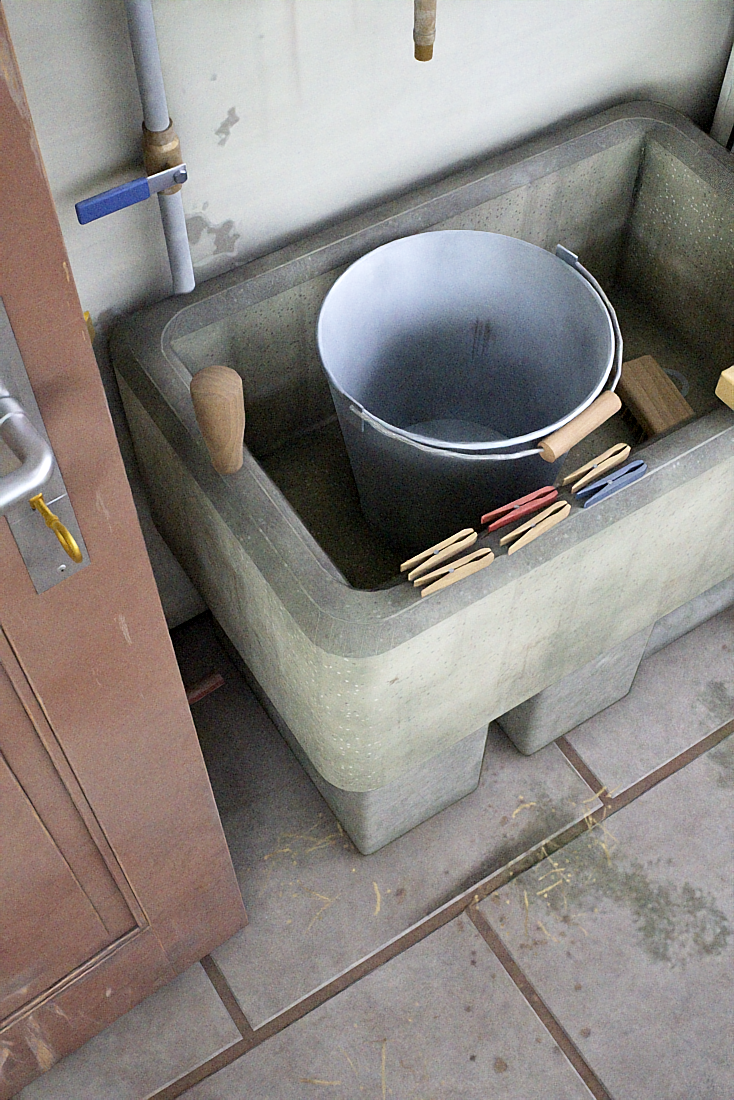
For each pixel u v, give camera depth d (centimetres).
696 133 135.5
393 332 130.9
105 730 92.8
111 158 108.7
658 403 139.1
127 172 110.8
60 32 97.0
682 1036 140.6
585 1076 138.5
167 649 90.5
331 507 136.8
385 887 150.8
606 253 151.7
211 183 117.3
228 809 156.6
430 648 105.0
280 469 139.9
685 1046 140.0
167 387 114.4
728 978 144.3
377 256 122.9
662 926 147.9
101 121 105.3
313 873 151.8
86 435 68.7
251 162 118.2
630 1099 136.8
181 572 162.8
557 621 117.4
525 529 104.2
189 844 118.3
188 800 111.2
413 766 124.2
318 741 117.6
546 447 108.7
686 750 161.4
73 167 107.1
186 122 110.5
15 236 56.2
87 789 97.4
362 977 144.8
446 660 108.9
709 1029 141.1
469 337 133.5
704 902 149.6
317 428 143.2
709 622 172.1
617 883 151.0
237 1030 141.3
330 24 111.4
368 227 126.7
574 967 145.2
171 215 113.0
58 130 103.5
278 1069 138.8
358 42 114.8
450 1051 139.9
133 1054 139.6
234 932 145.5
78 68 100.3
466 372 137.1
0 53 49.3
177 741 101.7
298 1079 138.2
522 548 104.4
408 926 148.1
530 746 157.4
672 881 151.1
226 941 147.1
